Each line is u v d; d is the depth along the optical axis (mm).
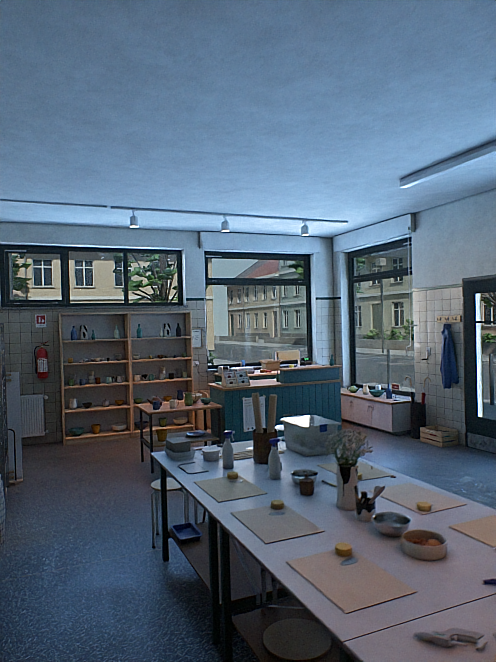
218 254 8970
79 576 3552
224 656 2593
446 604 1677
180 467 3359
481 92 3616
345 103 3738
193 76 3271
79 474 6039
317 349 9561
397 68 3239
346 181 5820
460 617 1602
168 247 8447
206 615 3032
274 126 4137
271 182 5777
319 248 9472
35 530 4388
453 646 1461
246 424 6439
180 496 5162
